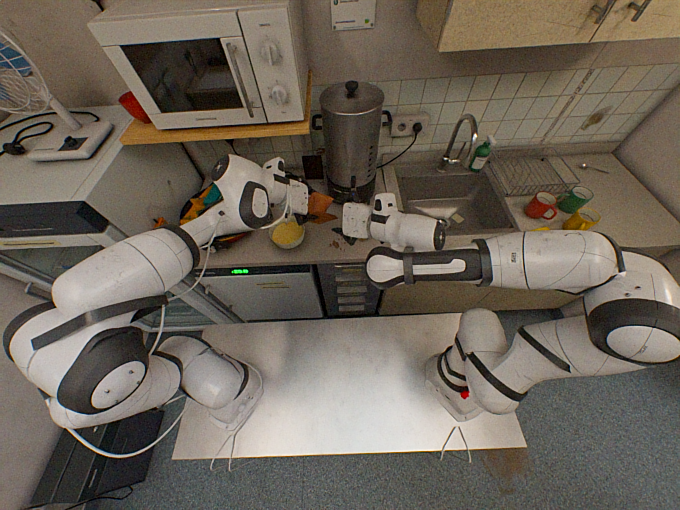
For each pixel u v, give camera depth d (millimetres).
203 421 896
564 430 1414
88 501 1253
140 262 394
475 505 1271
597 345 415
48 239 807
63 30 870
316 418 884
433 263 498
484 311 677
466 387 792
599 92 1076
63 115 837
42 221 734
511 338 1693
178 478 1386
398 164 1348
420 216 605
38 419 1099
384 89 1050
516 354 549
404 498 1298
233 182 573
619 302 365
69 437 1160
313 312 1617
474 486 1309
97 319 347
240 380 662
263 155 1305
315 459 1401
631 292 368
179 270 445
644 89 1069
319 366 975
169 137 786
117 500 1348
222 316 1531
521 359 541
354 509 1285
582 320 475
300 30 767
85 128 882
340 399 911
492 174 1272
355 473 1361
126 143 800
